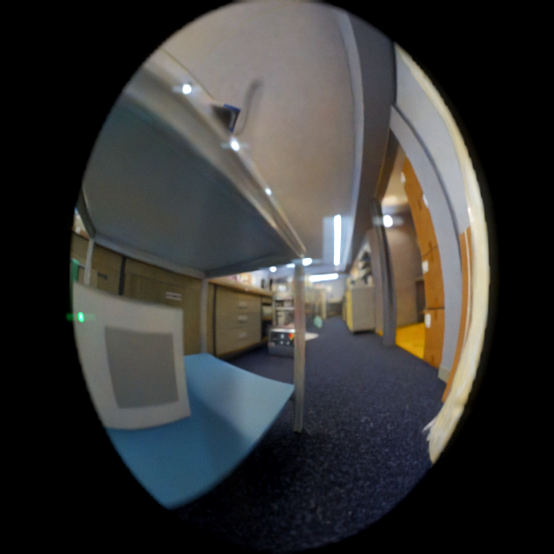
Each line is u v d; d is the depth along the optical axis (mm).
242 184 239
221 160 183
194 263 788
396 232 2344
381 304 2367
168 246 518
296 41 343
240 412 369
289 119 1204
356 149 1319
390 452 173
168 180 208
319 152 1608
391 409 407
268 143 1523
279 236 414
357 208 2148
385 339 1444
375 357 1213
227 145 185
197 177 233
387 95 404
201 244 545
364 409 532
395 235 2354
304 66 596
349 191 2227
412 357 789
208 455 163
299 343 579
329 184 2163
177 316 315
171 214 320
